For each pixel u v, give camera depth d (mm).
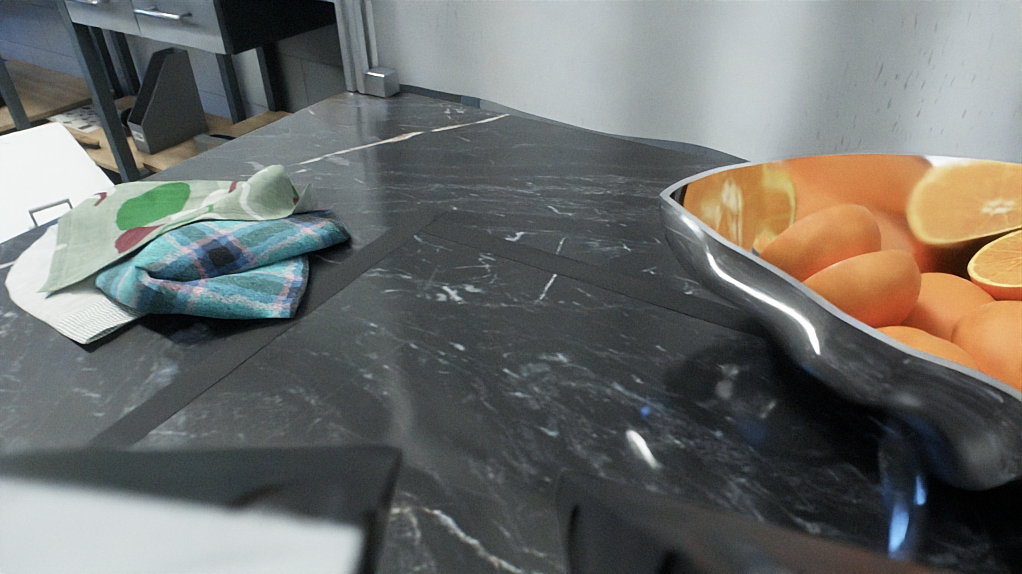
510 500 313
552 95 692
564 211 542
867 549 290
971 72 503
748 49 577
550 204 552
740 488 318
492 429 349
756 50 572
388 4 753
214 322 424
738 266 320
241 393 371
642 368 388
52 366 389
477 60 736
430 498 314
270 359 395
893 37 523
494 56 718
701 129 642
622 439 343
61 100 2793
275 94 2380
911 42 520
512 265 477
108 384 377
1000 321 338
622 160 622
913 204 425
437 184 582
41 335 413
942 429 274
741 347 403
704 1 580
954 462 281
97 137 2456
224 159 628
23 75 3084
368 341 408
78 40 1756
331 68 2232
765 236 424
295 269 460
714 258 332
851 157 410
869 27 523
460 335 413
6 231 1124
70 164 1345
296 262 471
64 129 1501
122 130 1935
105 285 431
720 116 624
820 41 538
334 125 696
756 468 327
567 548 95
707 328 418
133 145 2391
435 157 629
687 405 363
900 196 423
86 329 412
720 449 337
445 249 495
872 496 313
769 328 336
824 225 358
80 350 401
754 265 311
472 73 749
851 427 349
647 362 392
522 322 423
